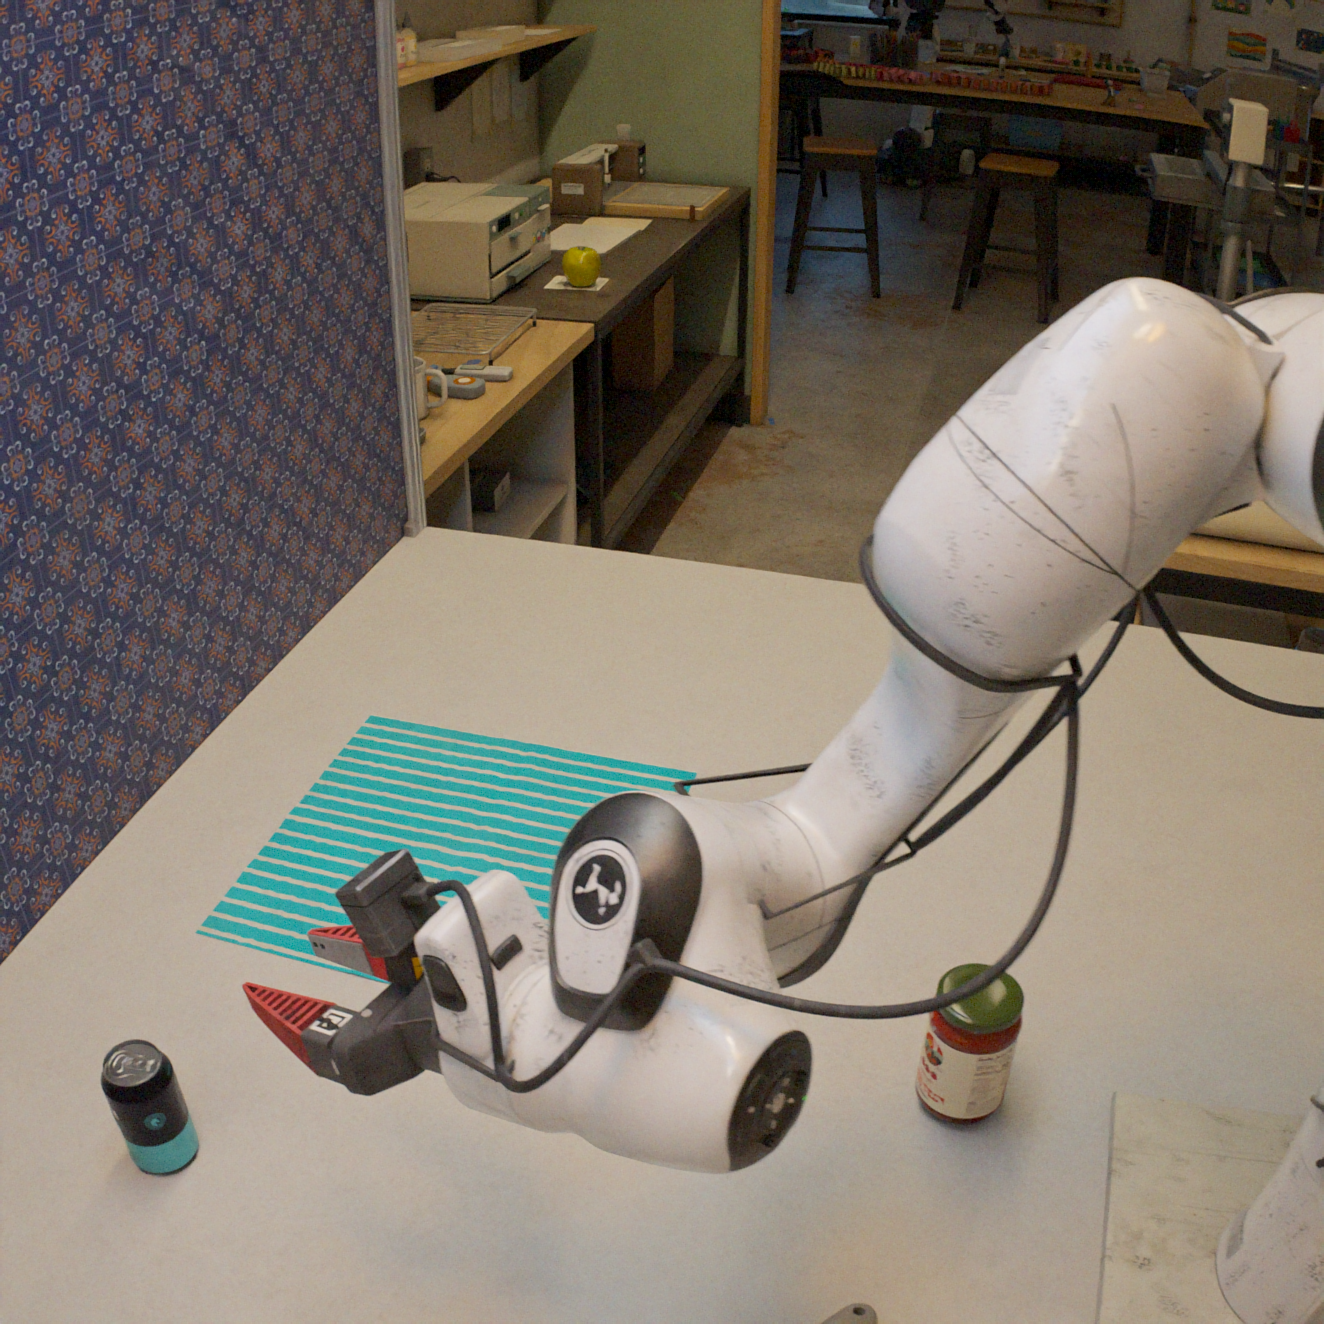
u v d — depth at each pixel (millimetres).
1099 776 1393
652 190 3791
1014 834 1312
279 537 1536
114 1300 841
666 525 3772
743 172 4003
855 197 7604
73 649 1189
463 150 3587
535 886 1244
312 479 1590
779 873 654
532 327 2739
